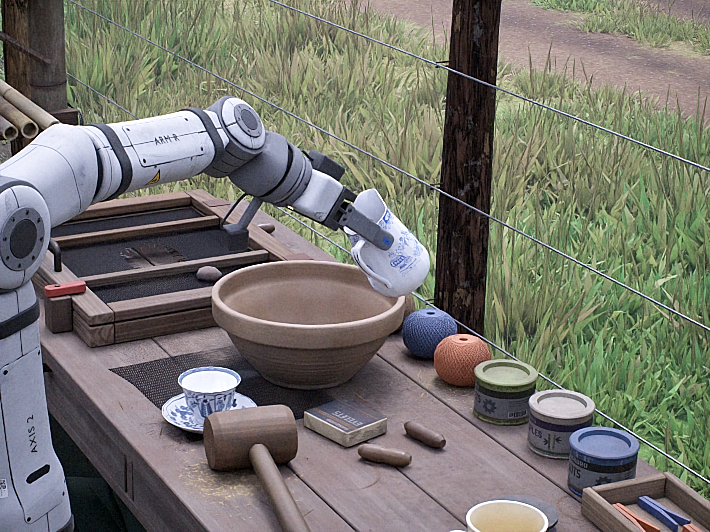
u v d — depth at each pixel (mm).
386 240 1735
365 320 2161
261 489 1957
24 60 5171
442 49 8358
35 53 3971
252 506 1915
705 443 3923
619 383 4209
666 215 5761
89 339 2367
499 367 2196
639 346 4415
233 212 2847
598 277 5051
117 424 2123
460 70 2763
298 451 2060
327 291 2386
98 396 2207
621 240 4991
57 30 4010
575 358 4050
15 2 5100
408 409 2193
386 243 1736
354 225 1703
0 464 1380
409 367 2333
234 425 1967
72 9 8499
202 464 2018
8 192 1295
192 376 2137
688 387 4211
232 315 2173
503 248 4790
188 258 2672
